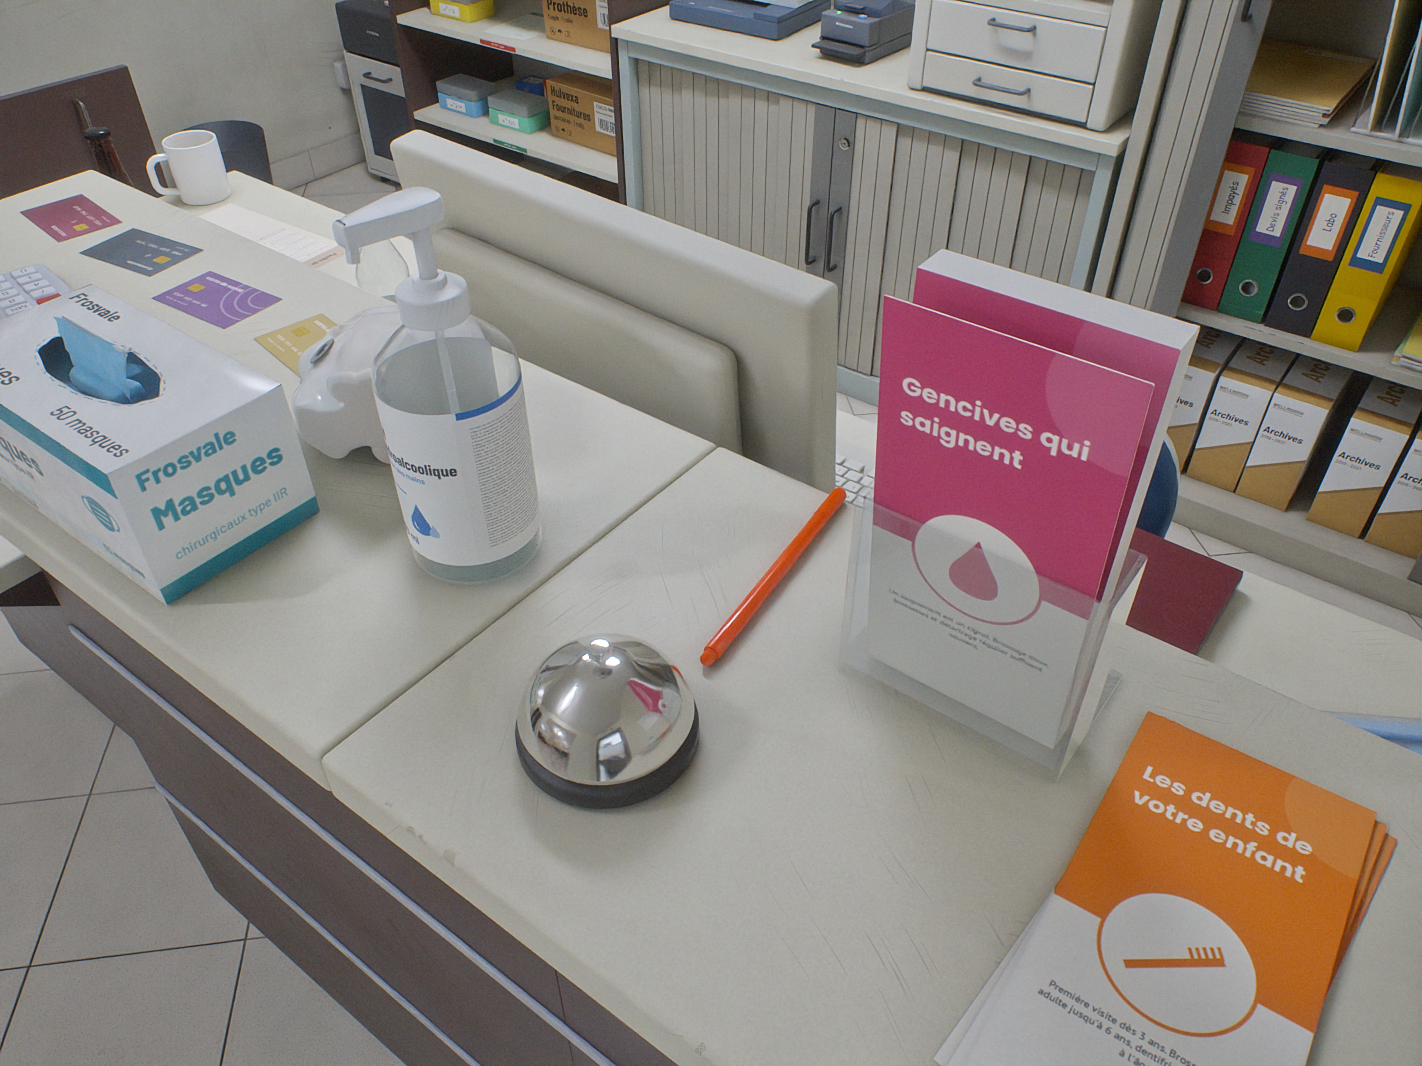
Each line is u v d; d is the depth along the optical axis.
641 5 2.587
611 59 2.600
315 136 3.645
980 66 2.063
